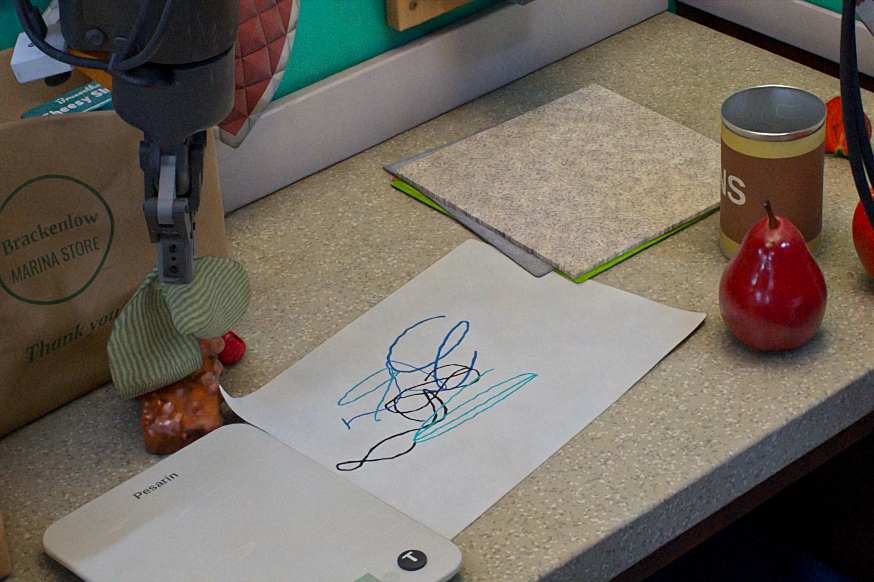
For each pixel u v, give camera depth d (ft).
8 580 4.630
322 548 4.565
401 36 6.081
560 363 5.173
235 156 5.772
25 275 4.959
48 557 4.686
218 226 5.249
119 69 4.439
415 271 5.547
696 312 5.324
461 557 4.523
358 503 4.683
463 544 4.646
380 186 5.910
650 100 6.227
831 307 5.310
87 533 4.649
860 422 5.342
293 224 5.770
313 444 4.963
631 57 6.452
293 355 5.266
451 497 4.777
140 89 4.493
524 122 6.102
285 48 5.550
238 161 5.785
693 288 5.413
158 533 4.636
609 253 5.521
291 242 5.696
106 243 5.055
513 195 5.777
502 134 6.052
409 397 5.094
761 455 4.928
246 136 5.557
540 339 5.259
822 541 6.958
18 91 5.181
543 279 5.480
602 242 5.560
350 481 4.844
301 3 5.803
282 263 5.613
